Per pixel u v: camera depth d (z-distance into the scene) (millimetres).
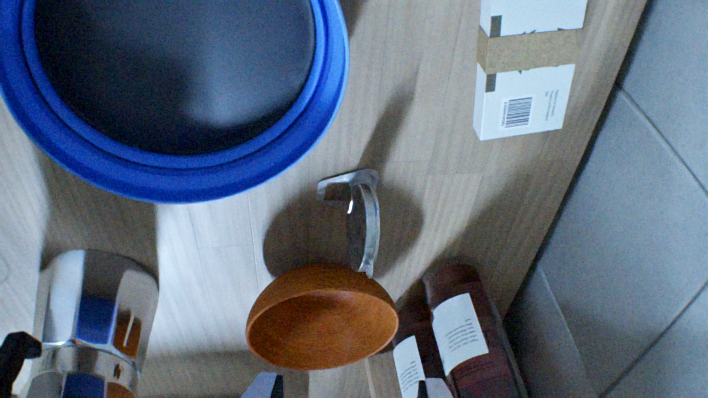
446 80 311
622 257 365
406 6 271
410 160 355
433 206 392
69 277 355
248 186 307
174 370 520
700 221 283
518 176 381
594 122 351
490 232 425
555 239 463
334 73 275
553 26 273
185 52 265
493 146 356
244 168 316
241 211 367
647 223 334
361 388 610
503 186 387
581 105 338
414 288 469
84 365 318
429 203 389
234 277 420
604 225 386
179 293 426
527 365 529
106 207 345
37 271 381
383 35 283
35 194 326
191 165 315
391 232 407
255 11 257
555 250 464
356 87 306
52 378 304
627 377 360
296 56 281
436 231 414
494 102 308
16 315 419
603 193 384
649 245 333
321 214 381
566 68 295
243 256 403
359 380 592
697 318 288
